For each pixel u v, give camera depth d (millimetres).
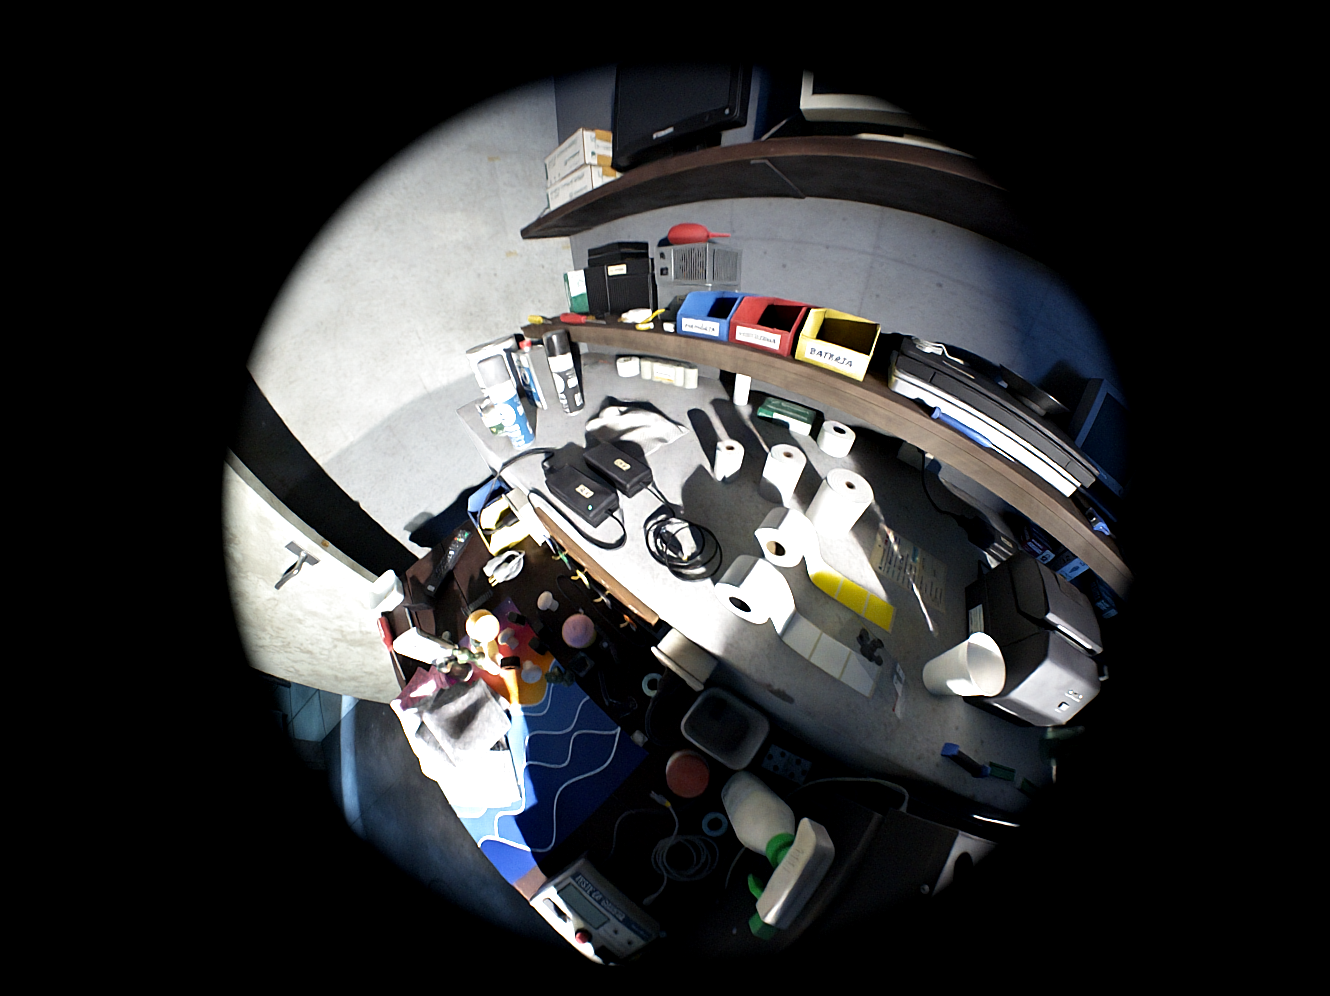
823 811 180
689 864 187
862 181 168
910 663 226
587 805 242
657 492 415
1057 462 144
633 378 746
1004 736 131
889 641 249
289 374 208
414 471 655
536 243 572
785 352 330
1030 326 174
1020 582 172
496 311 627
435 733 227
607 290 554
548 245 605
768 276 448
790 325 420
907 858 63
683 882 166
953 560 316
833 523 333
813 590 302
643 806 249
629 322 518
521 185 396
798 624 269
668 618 286
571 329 549
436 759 213
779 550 320
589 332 519
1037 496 165
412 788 507
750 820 159
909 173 108
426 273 388
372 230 200
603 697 346
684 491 417
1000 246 135
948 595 278
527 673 347
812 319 314
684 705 358
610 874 162
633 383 717
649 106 172
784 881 76
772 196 310
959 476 427
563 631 398
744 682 271
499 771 245
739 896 129
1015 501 195
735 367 380
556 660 396
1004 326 211
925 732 170
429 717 237
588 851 186
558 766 278
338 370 325
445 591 463
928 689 199
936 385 233
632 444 502
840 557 332
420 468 670
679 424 544
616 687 374
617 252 455
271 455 225
